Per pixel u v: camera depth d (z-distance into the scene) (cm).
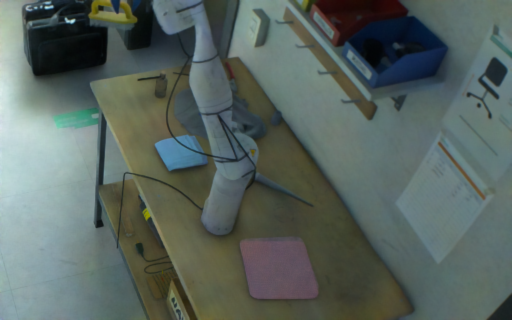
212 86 152.3
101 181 272.4
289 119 218.4
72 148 323.0
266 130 212.0
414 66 140.2
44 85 353.9
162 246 250.9
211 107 155.5
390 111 166.2
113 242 286.1
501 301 140.8
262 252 182.1
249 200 195.2
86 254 282.2
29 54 350.6
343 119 187.9
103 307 265.4
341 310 170.6
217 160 165.1
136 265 247.8
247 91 227.2
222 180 172.9
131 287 271.3
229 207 177.0
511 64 124.1
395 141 166.9
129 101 224.0
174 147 205.7
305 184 199.2
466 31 134.0
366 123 177.5
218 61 151.1
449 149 147.8
